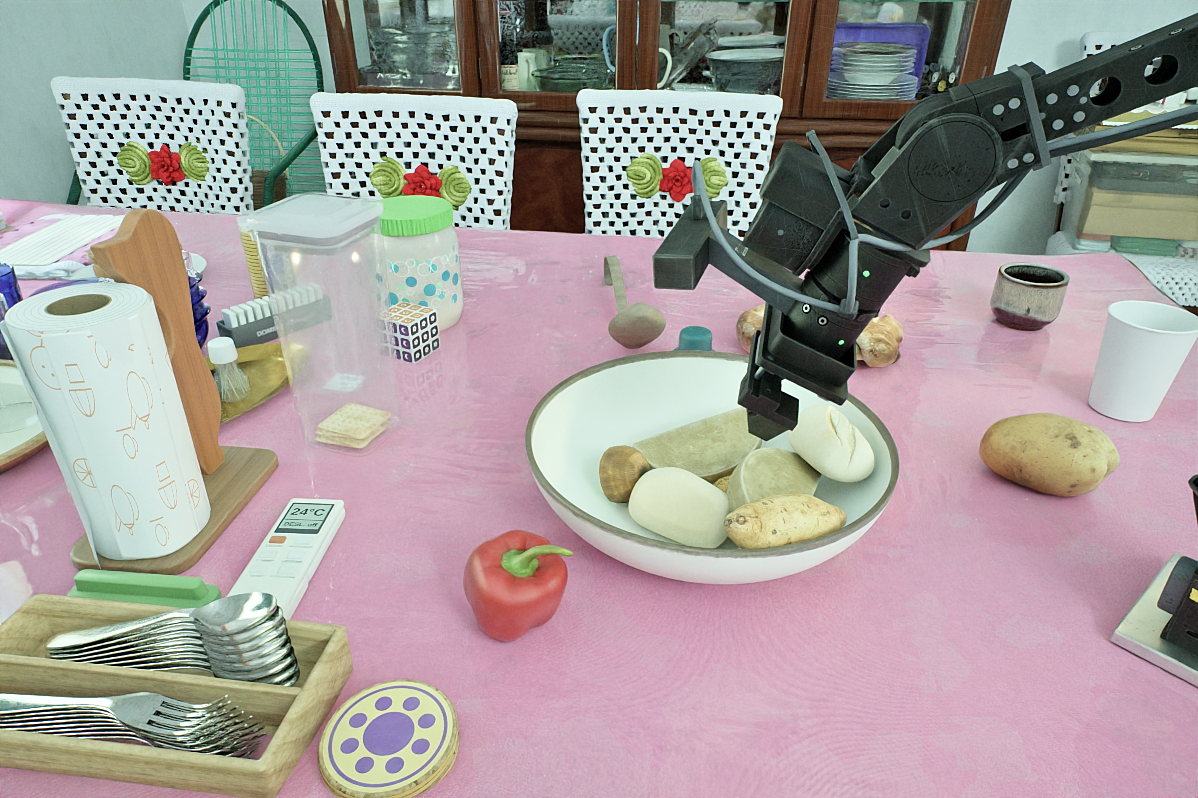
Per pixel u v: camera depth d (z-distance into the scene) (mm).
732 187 1762
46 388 618
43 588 690
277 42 2609
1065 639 641
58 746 508
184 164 1863
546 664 615
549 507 785
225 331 1069
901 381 1013
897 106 2171
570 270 1354
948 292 1269
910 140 488
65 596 619
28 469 843
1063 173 2424
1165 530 760
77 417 627
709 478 777
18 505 790
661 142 1773
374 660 619
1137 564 719
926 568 711
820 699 588
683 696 589
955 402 967
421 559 719
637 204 1846
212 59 2639
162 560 699
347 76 2355
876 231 546
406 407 954
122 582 643
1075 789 529
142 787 514
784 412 577
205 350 1085
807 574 703
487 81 2300
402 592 683
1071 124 484
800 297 560
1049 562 720
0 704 546
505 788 517
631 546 607
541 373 1030
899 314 1195
